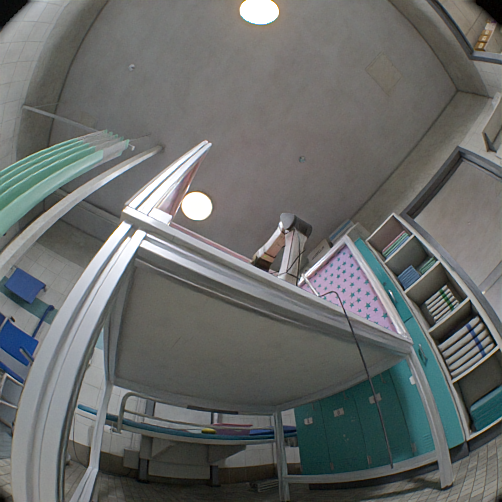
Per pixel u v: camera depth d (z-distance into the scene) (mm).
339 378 899
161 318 469
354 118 1677
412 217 1747
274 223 2514
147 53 1131
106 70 1138
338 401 1164
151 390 895
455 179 2272
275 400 1104
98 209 2142
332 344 606
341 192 2256
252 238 2645
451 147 1305
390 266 1437
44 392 94
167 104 1540
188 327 496
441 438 359
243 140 1858
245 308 376
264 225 2527
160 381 818
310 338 563
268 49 1238
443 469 252
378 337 552
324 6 827
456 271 1103
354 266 1289
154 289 400
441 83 1140
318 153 1957
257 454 1697
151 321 477
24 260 1489
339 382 947
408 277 1217
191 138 1803
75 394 125
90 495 168
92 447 489
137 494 587
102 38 841
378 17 780
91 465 415
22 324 1143
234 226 2517
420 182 1654
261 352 603
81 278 185
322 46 1181
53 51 538
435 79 1134
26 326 1170
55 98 1092
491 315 728
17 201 404
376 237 1637
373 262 1443
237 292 346
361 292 1157
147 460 1108
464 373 594
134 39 978
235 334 523
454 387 625
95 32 745
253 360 643
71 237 2175
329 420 1130
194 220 2429
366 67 1272
